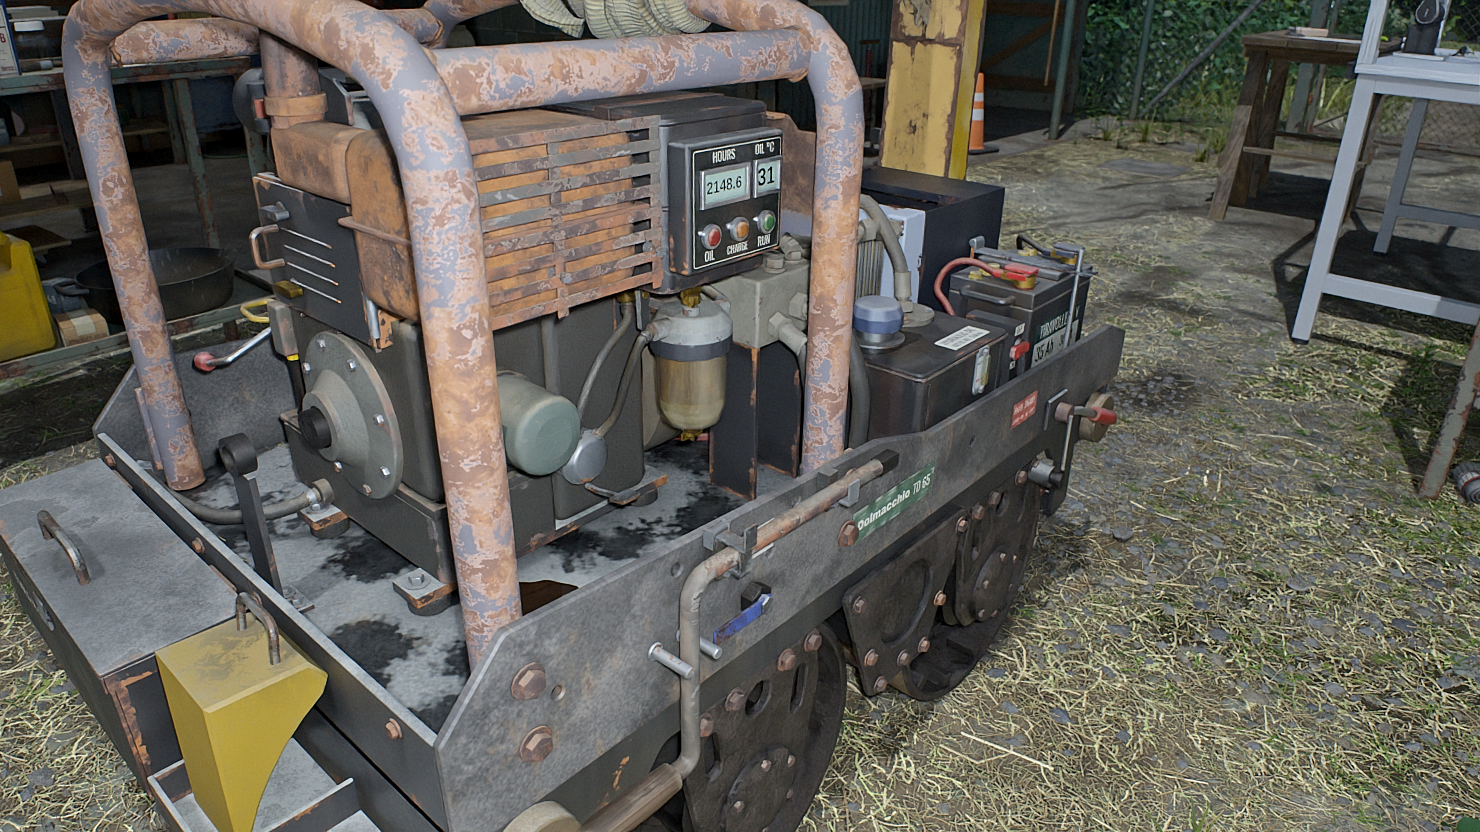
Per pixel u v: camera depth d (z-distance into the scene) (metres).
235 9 0.612
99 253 3.586
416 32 1.115
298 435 1.028
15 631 1.542
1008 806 1.261
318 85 0.733
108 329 2.226
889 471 1.004
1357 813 1.245
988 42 7.597
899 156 1.614
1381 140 6.286
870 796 1.276
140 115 5.481
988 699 1.450
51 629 0.860
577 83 0.624
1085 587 1.719
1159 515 1.951
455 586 0.909
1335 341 2.915
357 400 0.863
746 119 0.838
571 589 0.946
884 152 1.631
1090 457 2.181
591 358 0.954
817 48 0.791
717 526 0.784
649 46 0.667
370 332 0.779
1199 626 1.617
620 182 0.733
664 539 1.032
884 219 1.189
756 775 0.988
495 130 0.678
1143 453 2.204
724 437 1.103
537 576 0.966
